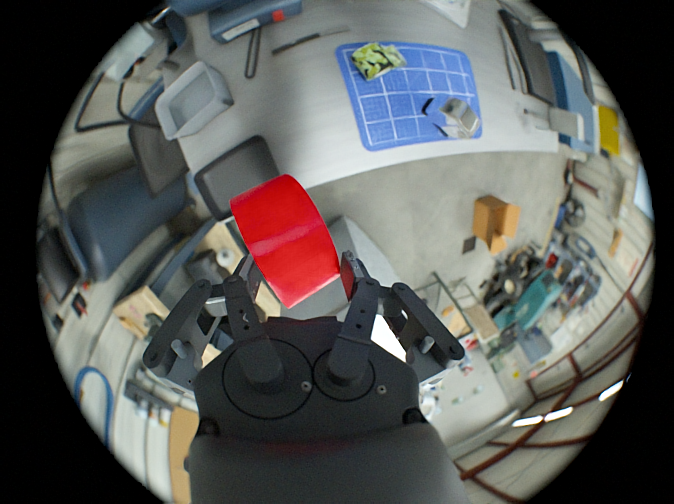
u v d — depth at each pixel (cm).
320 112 24.2
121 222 31.3
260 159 26.9
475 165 115.1
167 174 38.1
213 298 7.6
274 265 10.4
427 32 14.0
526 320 153.7
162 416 31.0
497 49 12.3
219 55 12.8
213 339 64.3
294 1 6.9
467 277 196.5
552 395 135.2
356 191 118.6
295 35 14.2
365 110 24.6
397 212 131.9
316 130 25.9
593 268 101.4
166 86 11.8
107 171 27.8
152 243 79.3
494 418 241.1
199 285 7.2
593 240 98.9
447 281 191.8
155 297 37.8
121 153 30.3
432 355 6.7
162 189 40.9
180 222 104.8
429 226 143.4
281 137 25.6
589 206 96.9
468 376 393.1
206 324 7.4
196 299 6.5
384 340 64.9
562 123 16.6
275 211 10.6
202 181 25.6
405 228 141.1
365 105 24.1
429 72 20.1
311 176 30.5
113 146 20.6
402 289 9.9
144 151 29.5
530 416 145.7
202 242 102.8
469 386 365.9
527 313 152.5
